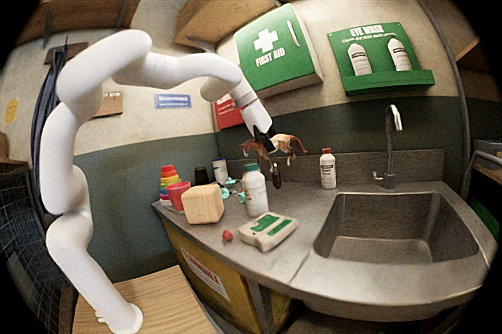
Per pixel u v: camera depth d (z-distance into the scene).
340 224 0.479
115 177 0.550
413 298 0.055
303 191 0.559
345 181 0.540
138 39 0.158
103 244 0.449
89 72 0.112
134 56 0.166
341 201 0.466
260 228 0.321
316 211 0.388
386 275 0.121
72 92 0.100
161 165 0.745
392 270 0.122
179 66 0.276
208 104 0.987
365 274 0.145
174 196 0.522
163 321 0.201
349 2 0.304
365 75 0.341
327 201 0.430
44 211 0.187
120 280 0.461
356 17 0.325
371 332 0.230
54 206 0.104
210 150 0.999
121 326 0.123
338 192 0.475
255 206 0.415
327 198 0.451
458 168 0.180
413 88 0.265
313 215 0.371
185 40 0.725
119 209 0.551
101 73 0.130
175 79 0.287
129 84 0.239
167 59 0.258
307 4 0.428
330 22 0.408
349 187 0.489
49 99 0.187
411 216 0.291
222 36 0.777
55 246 0.082
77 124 0.167
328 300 0.136
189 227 0.409
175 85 0.301
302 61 0.438
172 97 0.779
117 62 0.146
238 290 0.344
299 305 0.705
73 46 0.237
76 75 0.095
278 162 0.734
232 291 0.372
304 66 0.439
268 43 0.495
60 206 0.117
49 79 0.159
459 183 0.175
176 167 0.813
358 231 0.435
